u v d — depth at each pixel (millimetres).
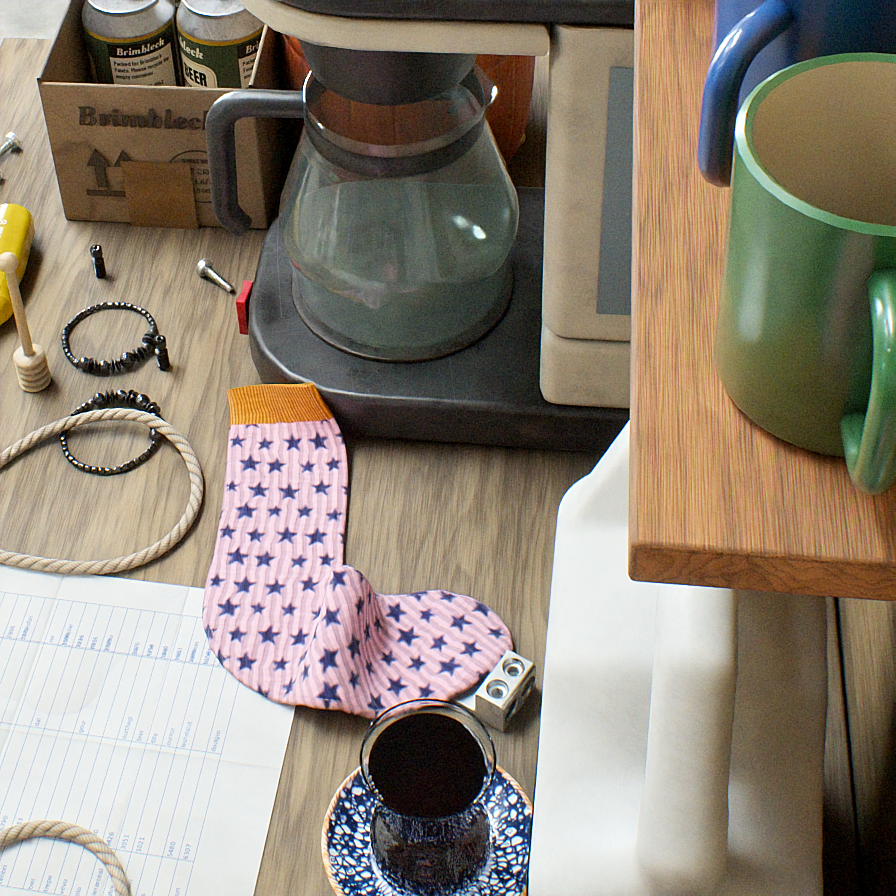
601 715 752
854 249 496
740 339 551
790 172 570
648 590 758
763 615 752
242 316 1165
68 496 1099
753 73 618
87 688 995
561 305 1007
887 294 489
